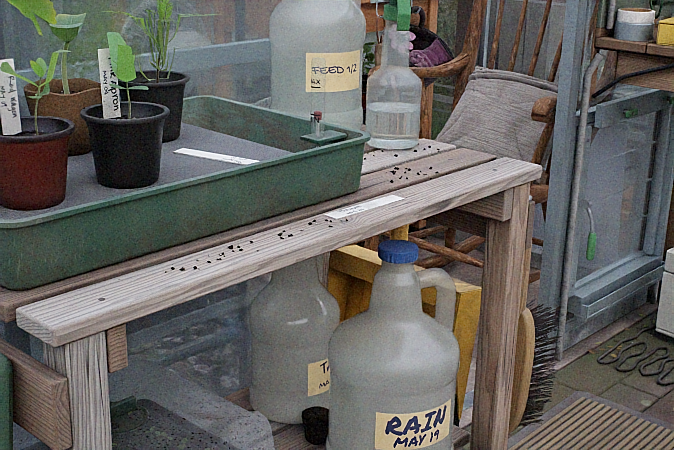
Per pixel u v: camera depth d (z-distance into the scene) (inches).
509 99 102.06
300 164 38.48
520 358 51.53
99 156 34.57
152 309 31.13
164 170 37.20
